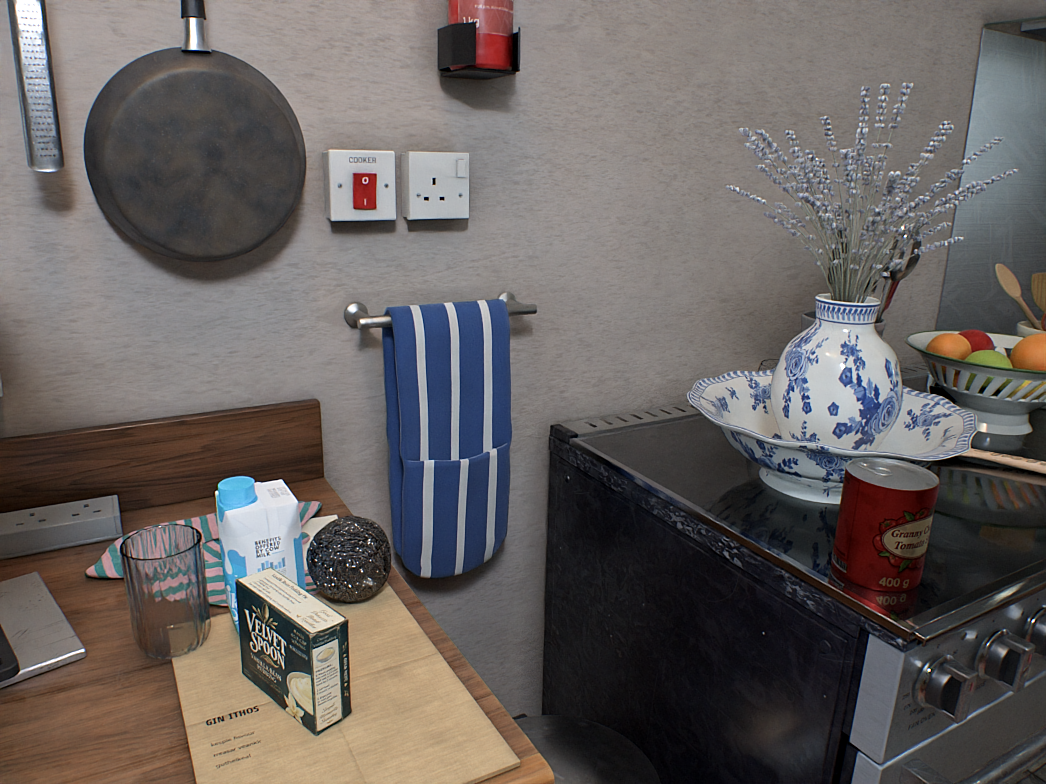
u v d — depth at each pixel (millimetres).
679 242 1277
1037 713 901
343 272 1015
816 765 803
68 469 894
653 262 1262
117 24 819
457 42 929
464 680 644
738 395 1112
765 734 867
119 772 533
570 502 1187
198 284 930
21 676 622
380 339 1064
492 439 1100
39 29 729
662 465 1071
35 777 525
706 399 1042
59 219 840
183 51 800
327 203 966
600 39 1109
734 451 1129
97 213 857
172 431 941
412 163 986
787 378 960
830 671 772
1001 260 1754
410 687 627
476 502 1100
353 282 1025
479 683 641
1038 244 1816
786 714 834
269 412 995
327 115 952
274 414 999
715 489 993
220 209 853
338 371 1047
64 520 844
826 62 1335
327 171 949
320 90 940
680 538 961
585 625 1193
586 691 1216
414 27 976
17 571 793
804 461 892
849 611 743
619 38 1124
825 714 784
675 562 975
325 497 994
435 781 530
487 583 1266
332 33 930
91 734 568
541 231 1144
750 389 1127
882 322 1244
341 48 939
